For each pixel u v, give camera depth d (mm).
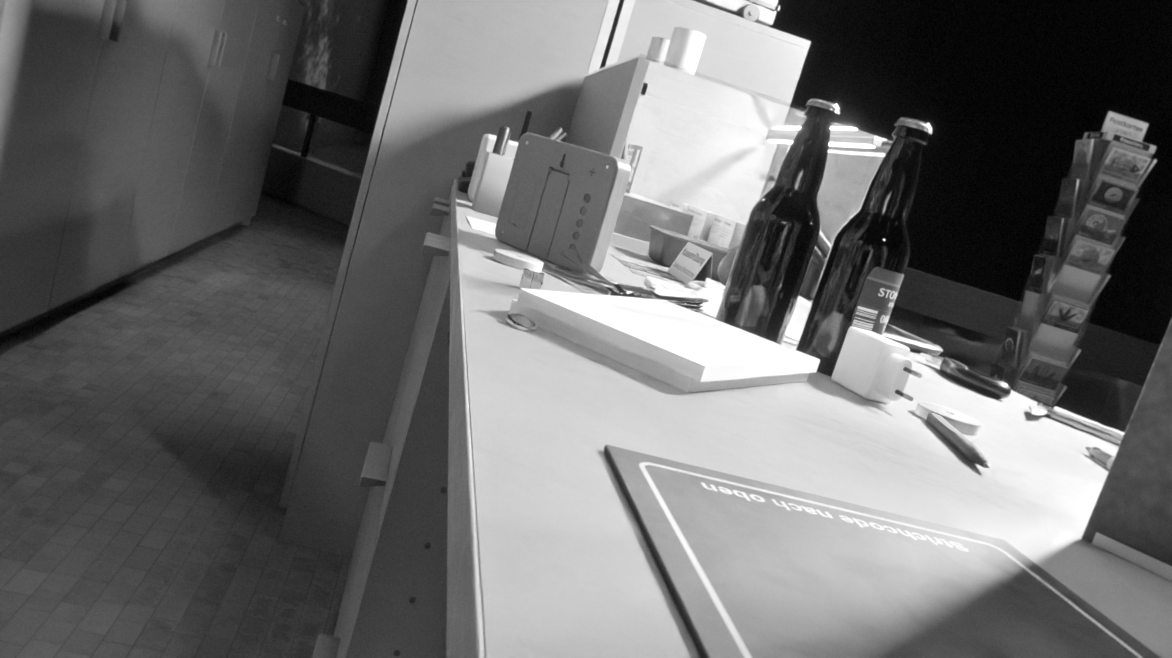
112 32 2894
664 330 617
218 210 5073
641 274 1139
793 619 263
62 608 1672
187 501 2207
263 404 2998
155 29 3305
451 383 495
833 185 10013
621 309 653
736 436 470
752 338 711
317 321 4256
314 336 3988
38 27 2416
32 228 2717
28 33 2370
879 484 460
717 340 644
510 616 223
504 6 1971
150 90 3428
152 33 3285
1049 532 466
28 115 2495
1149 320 5662
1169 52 6078
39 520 1933
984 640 290
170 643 1667
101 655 1579
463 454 341
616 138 1446
